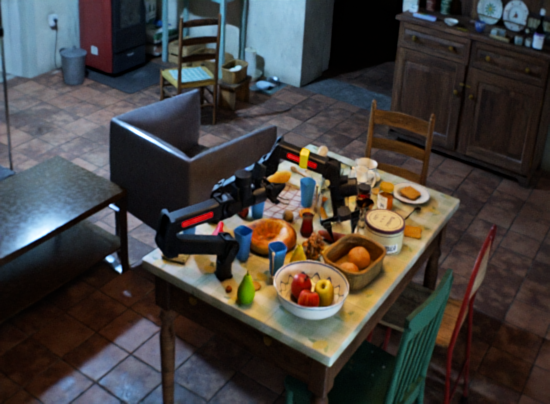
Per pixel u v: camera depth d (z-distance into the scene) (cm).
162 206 375.4
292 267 258.9
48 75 668.2
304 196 310.2
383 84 715.4
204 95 615.4
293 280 252.7
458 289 419.7
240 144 380.0
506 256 455.1
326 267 259.4
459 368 359.5
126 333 363.0
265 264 273.5
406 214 315.2
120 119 394.1
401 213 315.6
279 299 244.9
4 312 339.9
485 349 373.8
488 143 546.8
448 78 550.4
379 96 684.9
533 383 352.9
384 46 828.7
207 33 732.4
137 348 354.6
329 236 289.7
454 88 549.8
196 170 357.9
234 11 705.4
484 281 428.8
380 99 678.2
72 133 561.9
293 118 621.1
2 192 376.1
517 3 546.3
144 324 370.4
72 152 533.3
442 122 563.8
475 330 387.3
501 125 536.7
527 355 371.6
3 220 352.4
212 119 605.7
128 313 376.9
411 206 321.8
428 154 385.6
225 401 328.4
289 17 671.9
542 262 452.6
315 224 301.8
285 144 280.6
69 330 360.7
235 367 348.5
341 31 867.2
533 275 438.3
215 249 255.3
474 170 561.5
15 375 329.3
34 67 660.7
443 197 331.7
